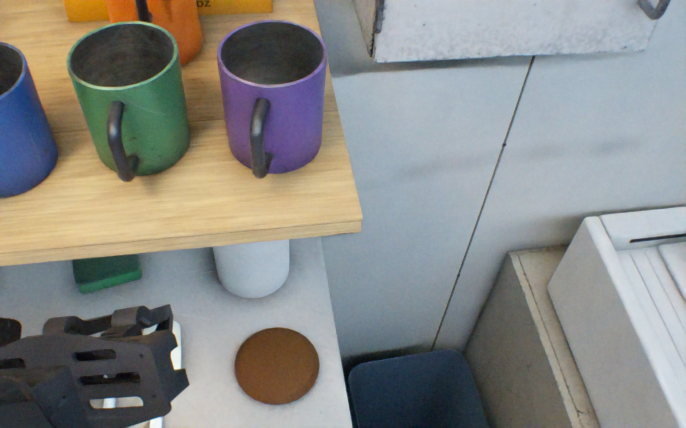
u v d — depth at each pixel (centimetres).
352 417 139.9
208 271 98.5
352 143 101.8
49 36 63.0
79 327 42.5
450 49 71.2
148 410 35.6
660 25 91.5
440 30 69.0
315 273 99.2
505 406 141.5
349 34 85.3
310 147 52.0
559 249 134.3
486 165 111.0
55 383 35.4
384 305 143.9
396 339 158.1
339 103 94.7
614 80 99.1
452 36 69.8
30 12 65.5
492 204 120.0
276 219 49.8
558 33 71.6
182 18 56.8
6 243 47.2
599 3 69.0
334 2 81.0
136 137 48.2
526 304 126.0
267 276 92.5
